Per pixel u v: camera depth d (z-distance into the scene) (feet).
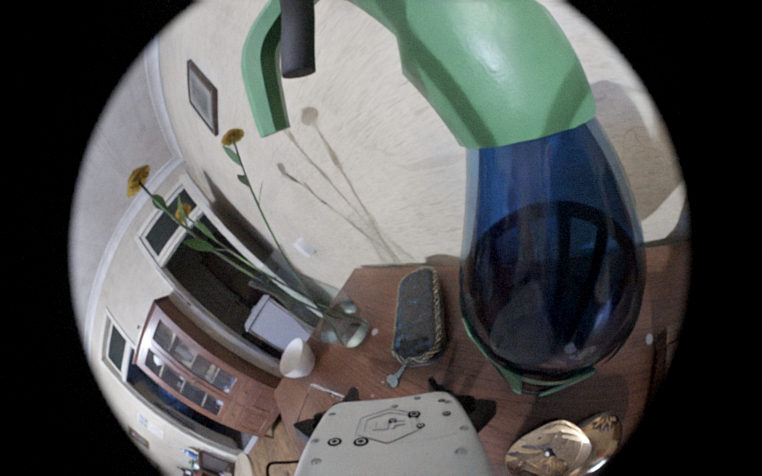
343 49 0.373
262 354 5.071
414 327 0.725
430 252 1.135
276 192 1.558
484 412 0.269
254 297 9.916
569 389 0.221
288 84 0.566
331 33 0.311
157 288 2.717
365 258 1.696
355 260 1.857
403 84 0.443
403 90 0.463
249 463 0.933
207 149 1.637
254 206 2.311
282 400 0.988
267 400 3.898
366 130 0.670
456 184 0.680
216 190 3.235
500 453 0.218
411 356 0.637
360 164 0.847
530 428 0.220
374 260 1.633
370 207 1.082
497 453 0.224
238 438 3.926
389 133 0.639
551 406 0.230
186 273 7.790
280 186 1.424
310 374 1.062
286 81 0.552
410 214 0.963
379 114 0.583
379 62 0.395
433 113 0.492
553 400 0.240
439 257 1.126
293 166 1.106
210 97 0.670
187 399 1.948
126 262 1.671
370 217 1.162
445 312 0.813
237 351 4.475
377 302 1.212
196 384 2.435
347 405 0.343
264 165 1.270
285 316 5.149
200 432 2.307
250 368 4.290
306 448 0.166
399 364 0.756
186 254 7.892
